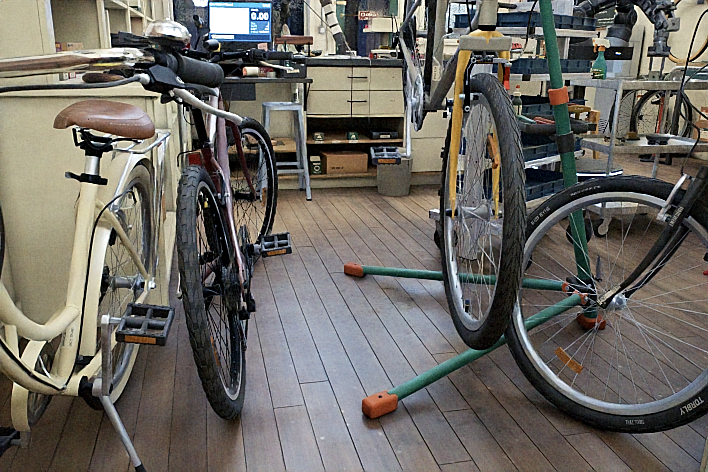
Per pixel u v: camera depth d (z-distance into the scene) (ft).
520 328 5.818
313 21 28.451
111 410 4.416
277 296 7.987
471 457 4.893
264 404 5.565
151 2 20.705
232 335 5.717
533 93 14.585
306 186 12.935
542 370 5.639
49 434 5.085
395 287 8.361
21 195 6.443
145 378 5.965
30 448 4.905
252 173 14.070
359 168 14.351
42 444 4.956
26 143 6.309
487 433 5.200
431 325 7.225
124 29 13.347
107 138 4.190
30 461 4.752
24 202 6.469
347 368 6.218
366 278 8.671
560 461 4.860
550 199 5.640
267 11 13.354
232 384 5.358
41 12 6.000
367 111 13.846
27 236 6.575
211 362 4.364
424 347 6.687
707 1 18.099
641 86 9.991
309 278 8.632
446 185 5.802
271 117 15.348
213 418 5.344
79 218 4.091
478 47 4.580
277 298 7.923
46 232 6.608
